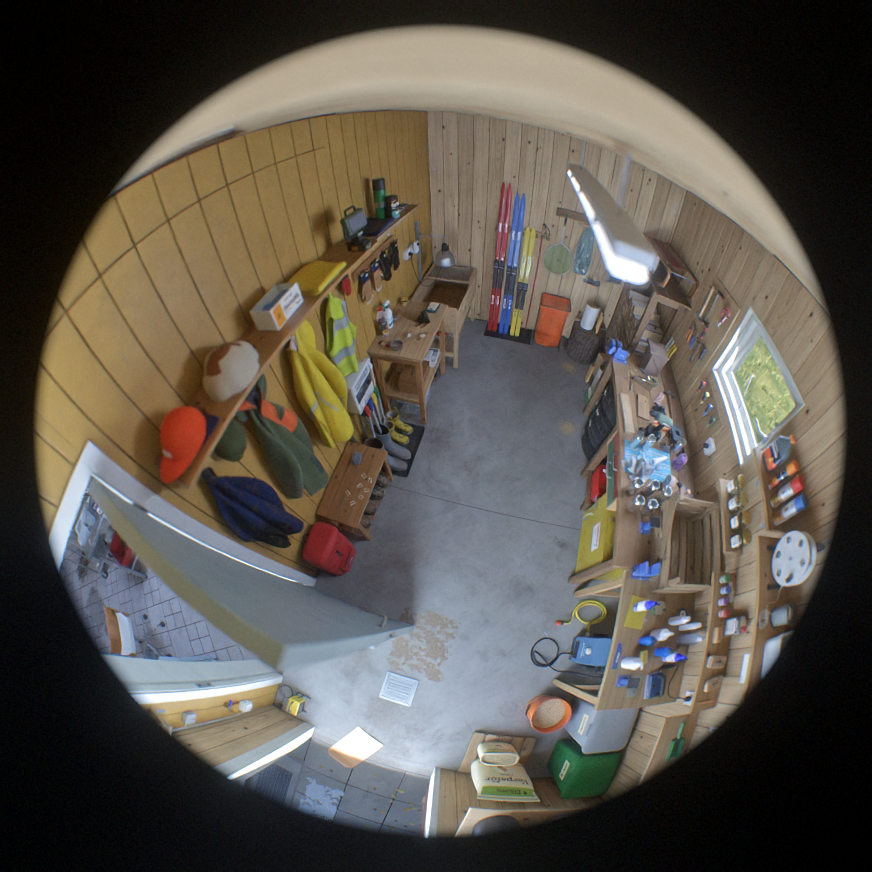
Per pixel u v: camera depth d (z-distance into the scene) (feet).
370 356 8.032
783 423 2.836
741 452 3.998
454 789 3.321
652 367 6.901
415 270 9.554
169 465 2.385
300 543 6.363
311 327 5.022
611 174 6.154
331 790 3.591
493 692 5.627
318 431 6.025
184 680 2.664
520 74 0.278
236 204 2.602
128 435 2.125
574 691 4.399
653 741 2.623
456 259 10.672
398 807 3.411
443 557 7.665
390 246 7.305
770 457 2.792
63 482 1.239
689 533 4.768
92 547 4.323
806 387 2.196
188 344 2.771
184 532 3.084
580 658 5.417
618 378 7.068
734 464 4.076
